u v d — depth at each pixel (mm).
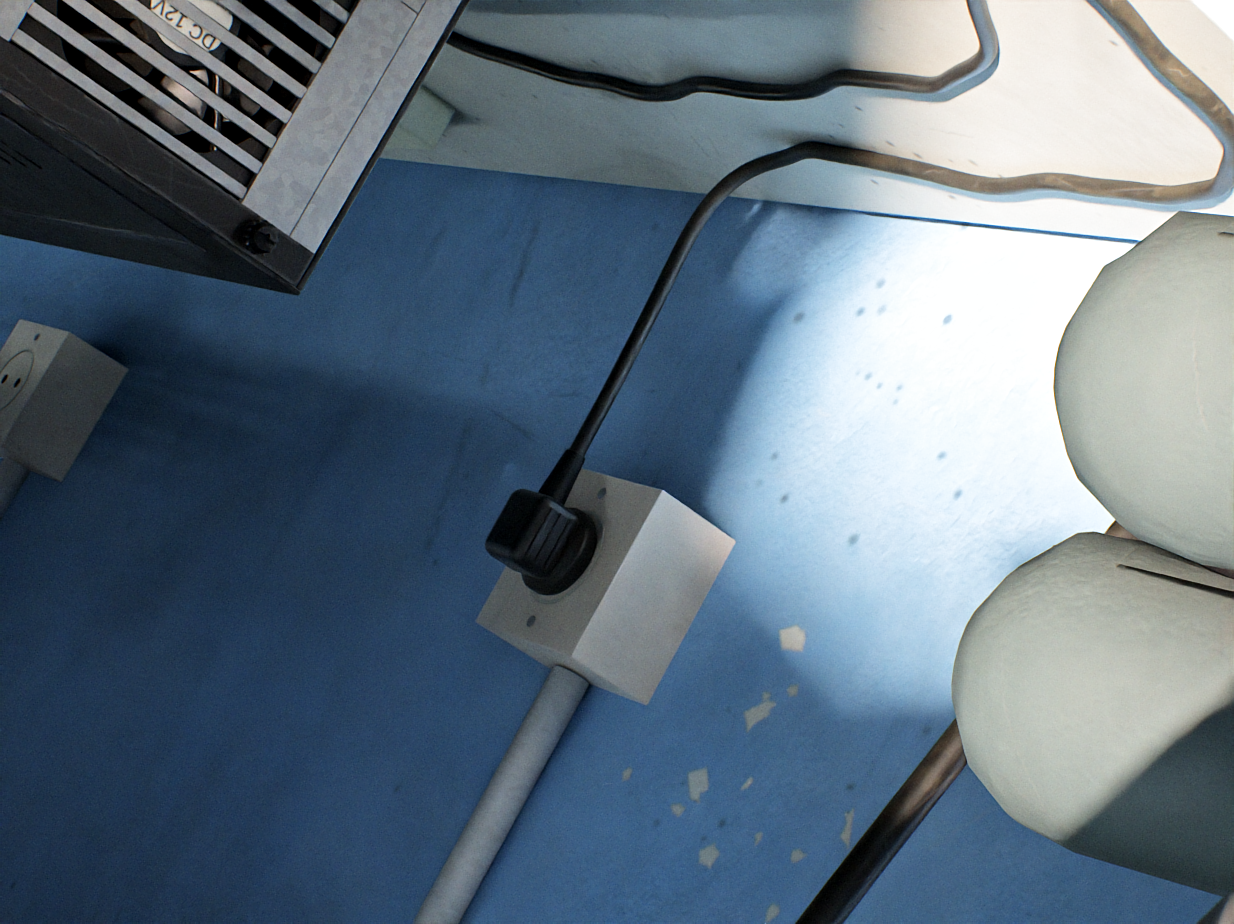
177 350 1599
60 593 1549
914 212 1128
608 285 1302
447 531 1295
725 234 1253
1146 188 966
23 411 1602
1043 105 953
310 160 931
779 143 1134
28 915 1394
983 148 1020
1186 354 107
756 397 1174
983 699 124
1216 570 129
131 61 907
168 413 1566
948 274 1122
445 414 1349
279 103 934
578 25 1126
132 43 893
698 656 1114
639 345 1140
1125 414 109
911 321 1124
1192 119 900
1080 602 122
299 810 1266
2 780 1486
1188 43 849
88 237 1045
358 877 1206
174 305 1632
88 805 1407
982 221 1096
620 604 1109
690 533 1122
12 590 1594
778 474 1136
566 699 1137
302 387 1468
